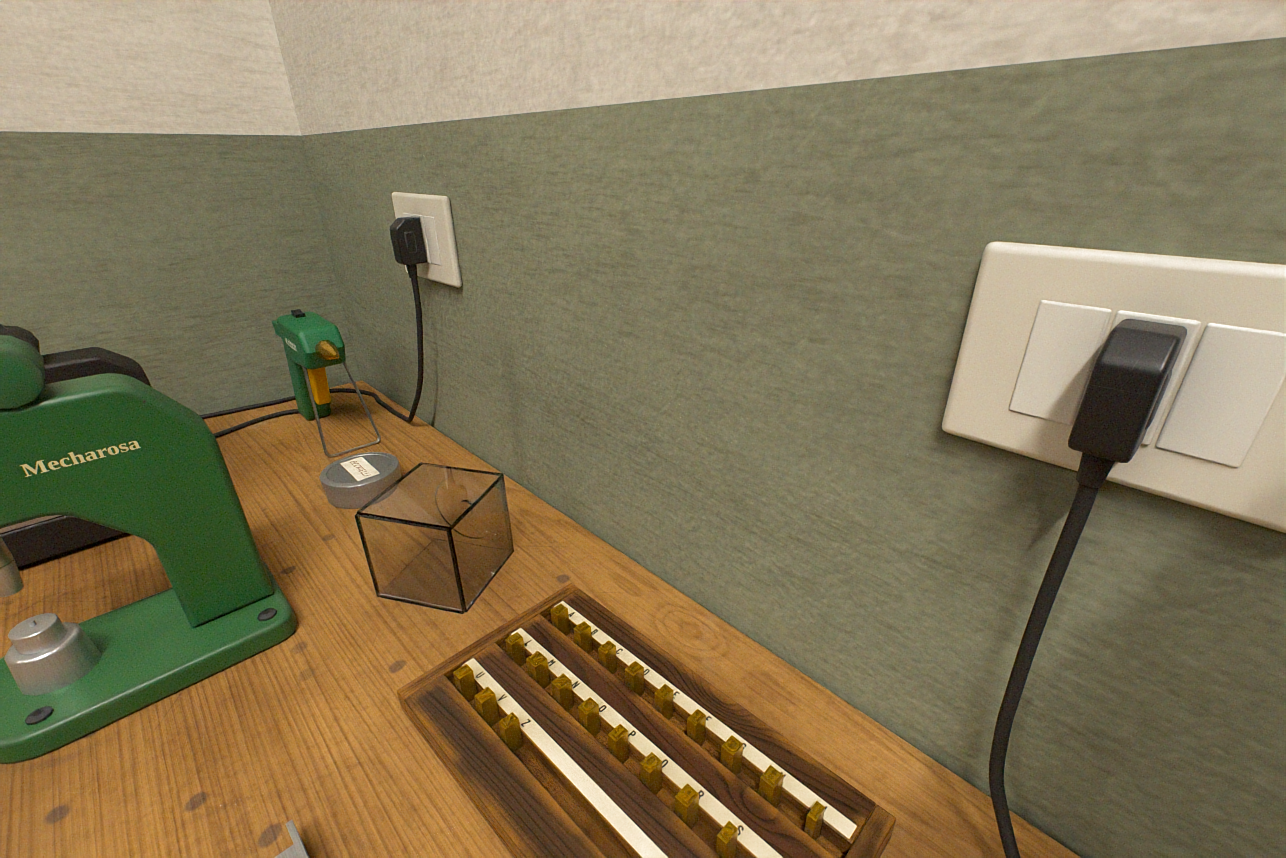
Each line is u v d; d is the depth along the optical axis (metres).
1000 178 0.218
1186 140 0.180
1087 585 0.240
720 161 0.305
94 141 0.626
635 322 0.393
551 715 0.327
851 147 0.254
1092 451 0.195
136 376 0.521
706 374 0.360
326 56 0.619
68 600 0.440
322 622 0.417
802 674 0.372
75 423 0.313
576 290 0.430
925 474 0.277
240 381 0.790
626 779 0.293
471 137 0.467
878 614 0.322
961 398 0.246
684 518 0.422
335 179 0.712
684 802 0.271
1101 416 0.189
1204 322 0.184
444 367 0.650
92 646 0.362
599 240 0.394
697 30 0.291
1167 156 0.184
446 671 0.355
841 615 0.342
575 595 0.416
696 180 0.320
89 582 0.459
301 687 0.366
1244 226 0.177
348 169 0.672
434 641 0.400
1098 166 0.197
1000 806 0.262
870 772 0.312
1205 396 0.189
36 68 0.582
